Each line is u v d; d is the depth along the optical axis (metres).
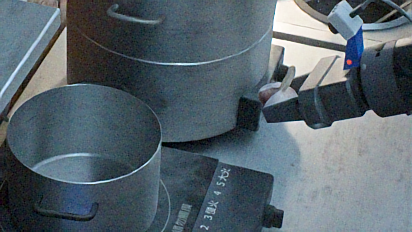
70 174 1.394
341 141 1.563
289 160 1.526
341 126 1.591
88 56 1.506
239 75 1.497
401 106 1.267
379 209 1.450
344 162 1.526
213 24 1.419
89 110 1.385
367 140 1.566
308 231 1.413
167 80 1.463
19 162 1.242
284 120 1.351
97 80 1.513
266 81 1.554
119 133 1.392
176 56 1.440
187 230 1.320
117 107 1.370
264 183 1.400
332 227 1.420
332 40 1.771
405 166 1.522
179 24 1.410
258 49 1.504
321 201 1.460
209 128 1.524
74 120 1.393
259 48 1.505
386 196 1.471
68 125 1.396
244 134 1.570
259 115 1.530
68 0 1.526
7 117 1.539
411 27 1.808
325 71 1.337
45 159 1.411
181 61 1.445
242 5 1.424
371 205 1.456
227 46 1.451
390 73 1.256
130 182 1.236
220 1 1.401
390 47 1.273
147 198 1.281
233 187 1.393
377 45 1.290
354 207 1.452
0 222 1.323
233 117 1.538
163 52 1.437
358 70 1.303
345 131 1.582
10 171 1.280
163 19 1.395
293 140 1.562
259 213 1.357
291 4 1.856
